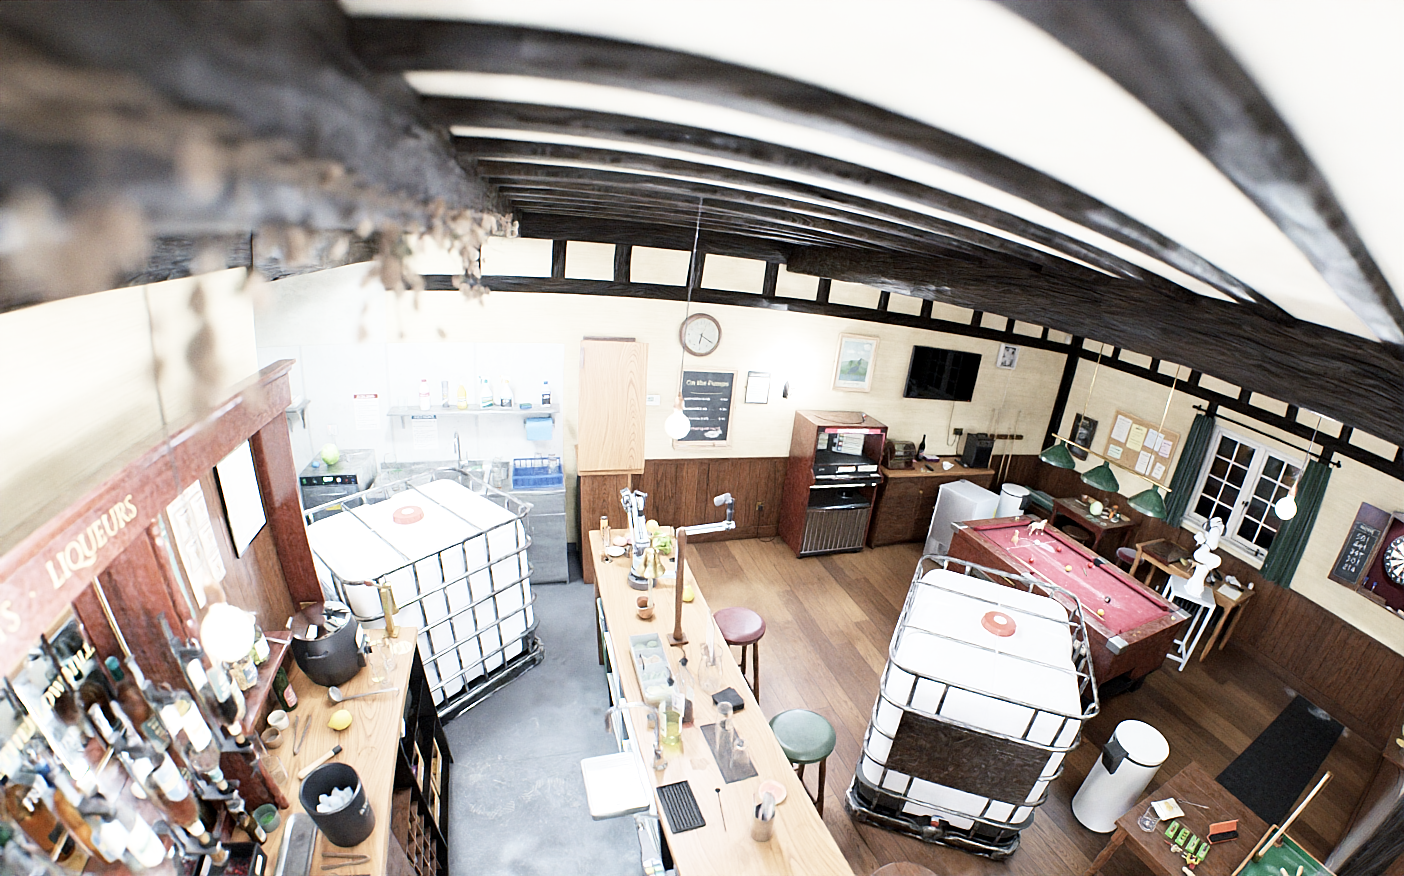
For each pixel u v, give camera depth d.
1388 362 1.168
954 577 3.338
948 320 5.808
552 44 0.428
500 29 0.397
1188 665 4.712
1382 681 3.651
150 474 0.796
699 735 1.997
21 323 0.459
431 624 2.590
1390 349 1.037
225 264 1.242
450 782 2.462
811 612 4.734
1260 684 4.498
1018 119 0.561
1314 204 0.417
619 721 2.581
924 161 0.733
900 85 0.533
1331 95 0.261
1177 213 0.767
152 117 0.129
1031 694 2.408
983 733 2.399
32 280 0.461
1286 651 4.557
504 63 0.430
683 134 0.840
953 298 2.889
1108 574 4.518
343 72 0.338
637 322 4.370
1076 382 6.929
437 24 0.366
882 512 5.835
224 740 0.957
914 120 0.641
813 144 0.899
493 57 0.413
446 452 4.009
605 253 4.015
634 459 4.217
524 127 0.748
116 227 0.110
